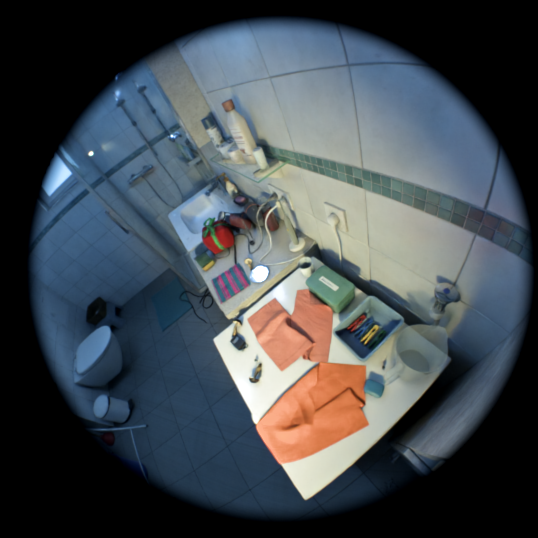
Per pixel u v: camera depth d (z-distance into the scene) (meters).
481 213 0.311
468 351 0.559
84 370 1.560
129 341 2.223
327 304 0.747
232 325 0.858
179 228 1.451
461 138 0.265
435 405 0.636
